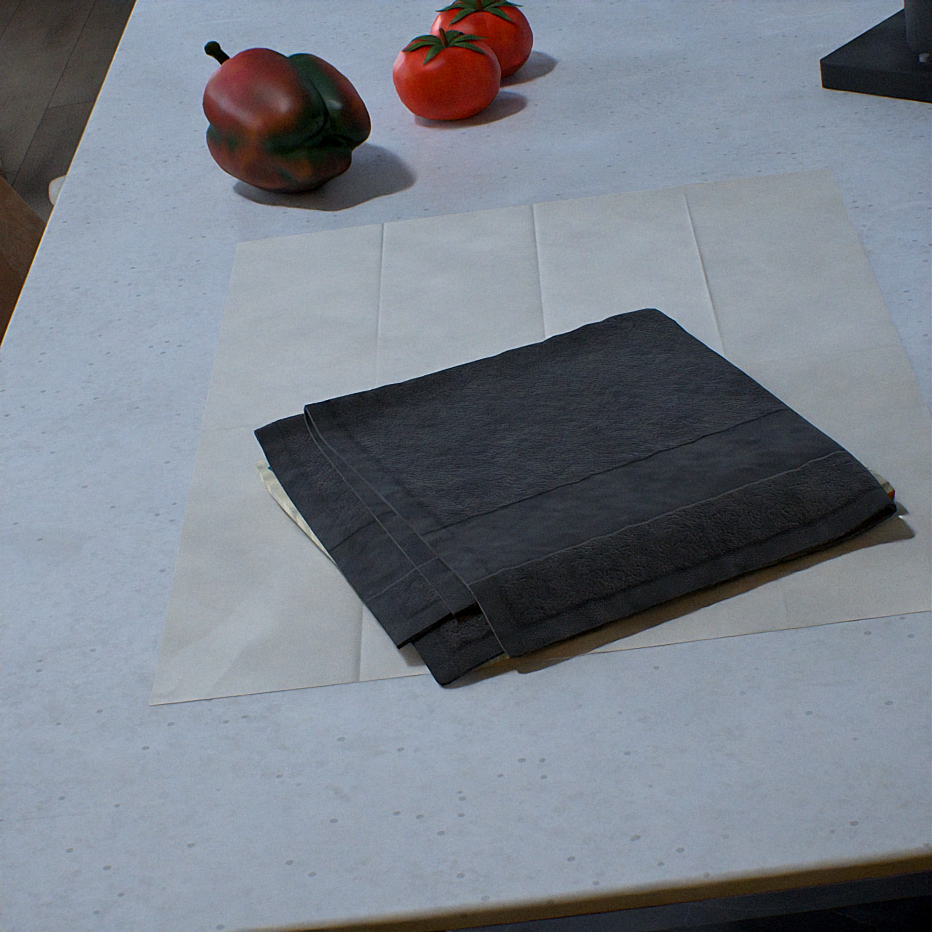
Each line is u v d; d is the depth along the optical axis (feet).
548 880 2.373
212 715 2.723
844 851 2.345
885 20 4.405
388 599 2.819
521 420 3.099
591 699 2.649
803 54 4.442
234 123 4.042
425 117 4.336
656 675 2.673
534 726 2.617
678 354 3.204
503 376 3.218
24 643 2.920
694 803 2.453
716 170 3.978
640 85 4.400
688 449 2.968
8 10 16.704
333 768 2.598
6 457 3.385
